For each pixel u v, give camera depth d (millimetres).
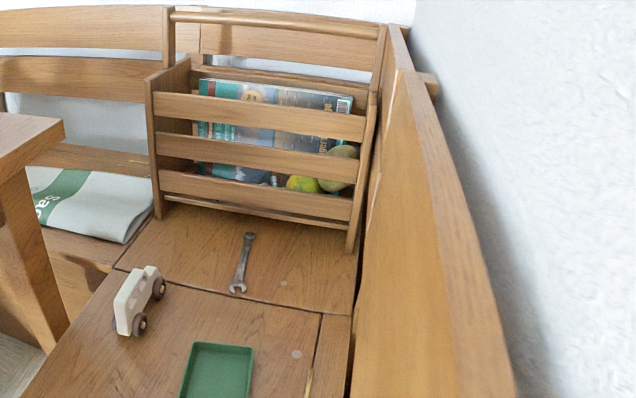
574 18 158
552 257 160
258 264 758
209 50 921
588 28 145
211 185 789
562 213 158
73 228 767
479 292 156
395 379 194
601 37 134
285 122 703
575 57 157
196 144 751
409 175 297
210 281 707
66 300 845
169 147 763
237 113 708
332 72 960
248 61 977
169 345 577
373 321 362
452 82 414
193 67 955
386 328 250
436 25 551
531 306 170
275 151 732
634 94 112
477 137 303
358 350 403
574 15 157
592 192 136
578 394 116
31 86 1041
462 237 188
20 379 901
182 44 924
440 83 480
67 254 719
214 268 737
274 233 845
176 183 800
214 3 918
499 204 237
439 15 533
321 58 892
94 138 1156
